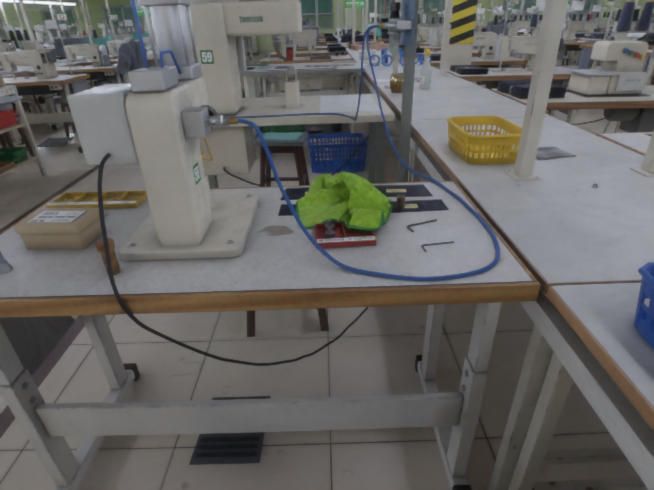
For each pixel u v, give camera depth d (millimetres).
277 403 1006
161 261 854
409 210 1036
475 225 956
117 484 1197
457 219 987
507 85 2519
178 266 834
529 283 745
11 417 1414
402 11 1604
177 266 834
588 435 1291
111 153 776
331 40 9455
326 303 754
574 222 955
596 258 813
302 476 1207
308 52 6330
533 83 1113
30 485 1198
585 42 7074
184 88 792
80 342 1750
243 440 1218
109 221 1037
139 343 1737
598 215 985
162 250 850
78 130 754
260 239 927
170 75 757
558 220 967
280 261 840
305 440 1312
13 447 1310
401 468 1219
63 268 840
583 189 1132
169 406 1006
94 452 1254
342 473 1211
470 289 744
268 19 1835
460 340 1696
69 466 1135
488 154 1429
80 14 16692
